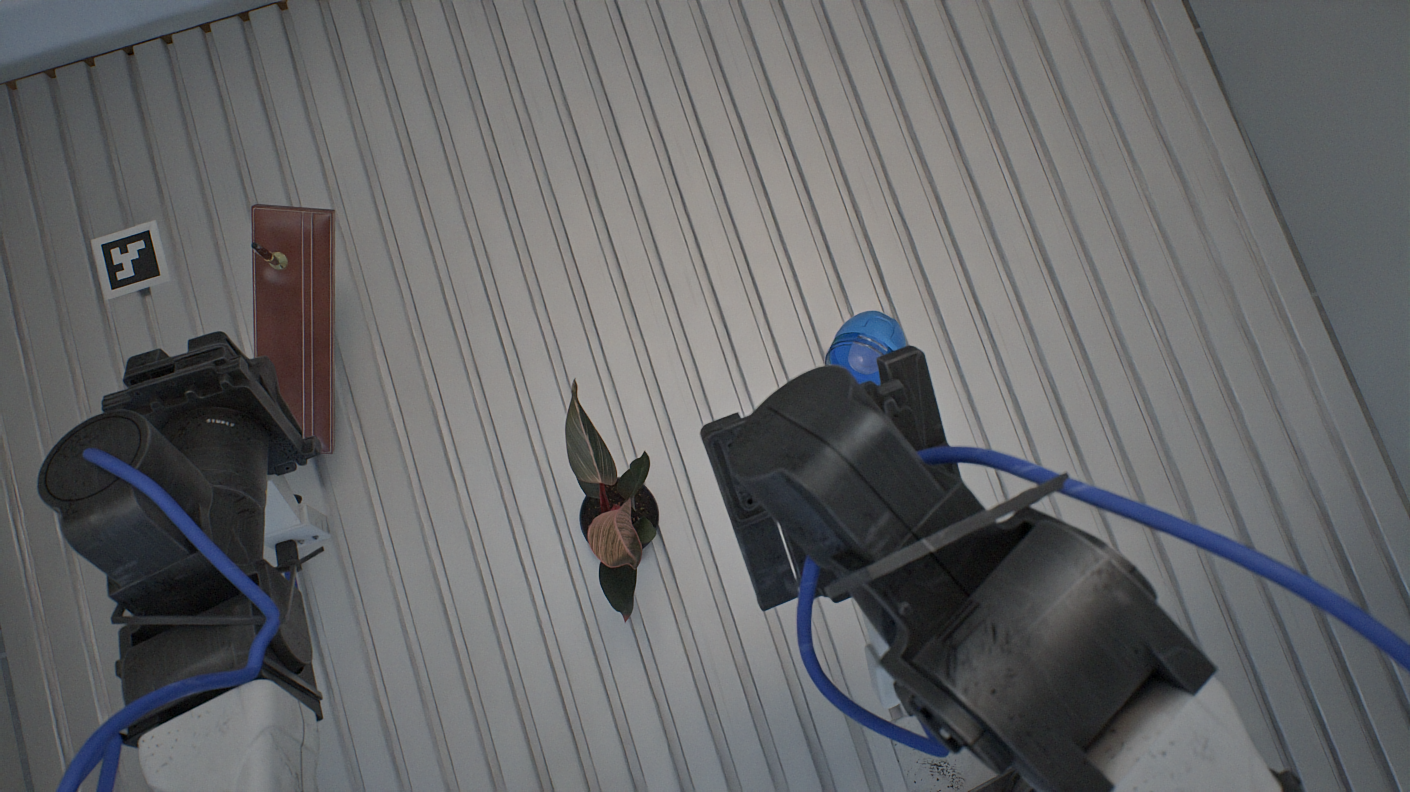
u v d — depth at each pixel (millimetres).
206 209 959
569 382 928
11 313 938
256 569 579
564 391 938
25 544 914
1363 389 922
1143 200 970
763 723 889
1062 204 969
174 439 634
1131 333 936
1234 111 1739
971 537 410
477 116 984
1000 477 915
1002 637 368
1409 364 856
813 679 501
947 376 929
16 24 185
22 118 983
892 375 543
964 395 938
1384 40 775
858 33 986
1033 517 414
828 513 393
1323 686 883
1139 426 921
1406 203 804
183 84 977
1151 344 934
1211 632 891
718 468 529
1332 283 918
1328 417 929
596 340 946
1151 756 369
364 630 902
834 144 967
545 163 963
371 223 953
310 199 957
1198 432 933
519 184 959
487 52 982
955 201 957
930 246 950
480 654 887
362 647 889
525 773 870
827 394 416
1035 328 937
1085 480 925
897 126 970
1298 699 881
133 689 538
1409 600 899
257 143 966
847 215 955
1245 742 377
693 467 914
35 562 899
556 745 874
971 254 948
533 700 880
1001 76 979
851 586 408
